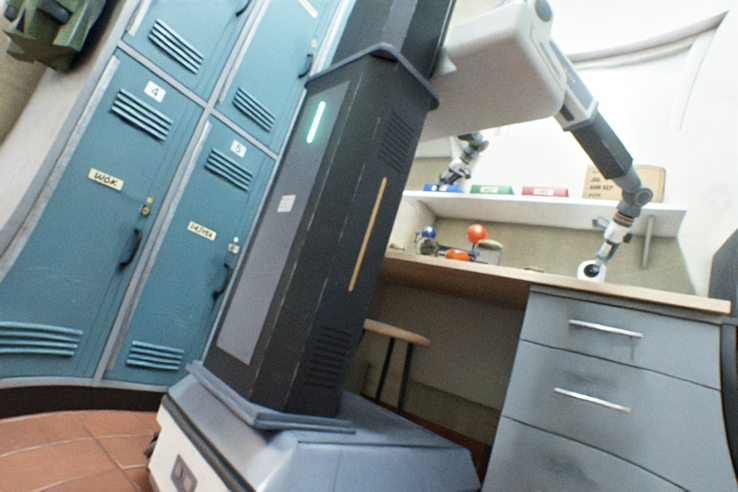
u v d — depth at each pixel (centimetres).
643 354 91.9
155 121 106.2
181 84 111.3
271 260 68.4
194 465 60.7
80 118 91.2
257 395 58.5
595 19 193.8
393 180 71.3
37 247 88.3
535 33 71.9
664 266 142.7
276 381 58.9
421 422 173.3
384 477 61.3
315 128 75.0
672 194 149.3
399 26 75.7
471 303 173.4
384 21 76.6
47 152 87.6
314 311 61.1
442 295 182.1
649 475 85.2
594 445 91.0
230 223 130.2
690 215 144.0
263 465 52.2
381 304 198.3
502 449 101.7
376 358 189.4
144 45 101.0
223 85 121.4
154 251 111.0
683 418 85.2
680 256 141.2
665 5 178.5
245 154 131.6
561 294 107.3
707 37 170.8
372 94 69.3
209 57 116.5
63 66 101.5
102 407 105.3
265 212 77.6
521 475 97.0
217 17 116.5
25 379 90.2
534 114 87.6
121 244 103.5
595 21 193.4
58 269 92.0
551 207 154.0
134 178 104.1
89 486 72.4
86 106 91.9
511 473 98.4
